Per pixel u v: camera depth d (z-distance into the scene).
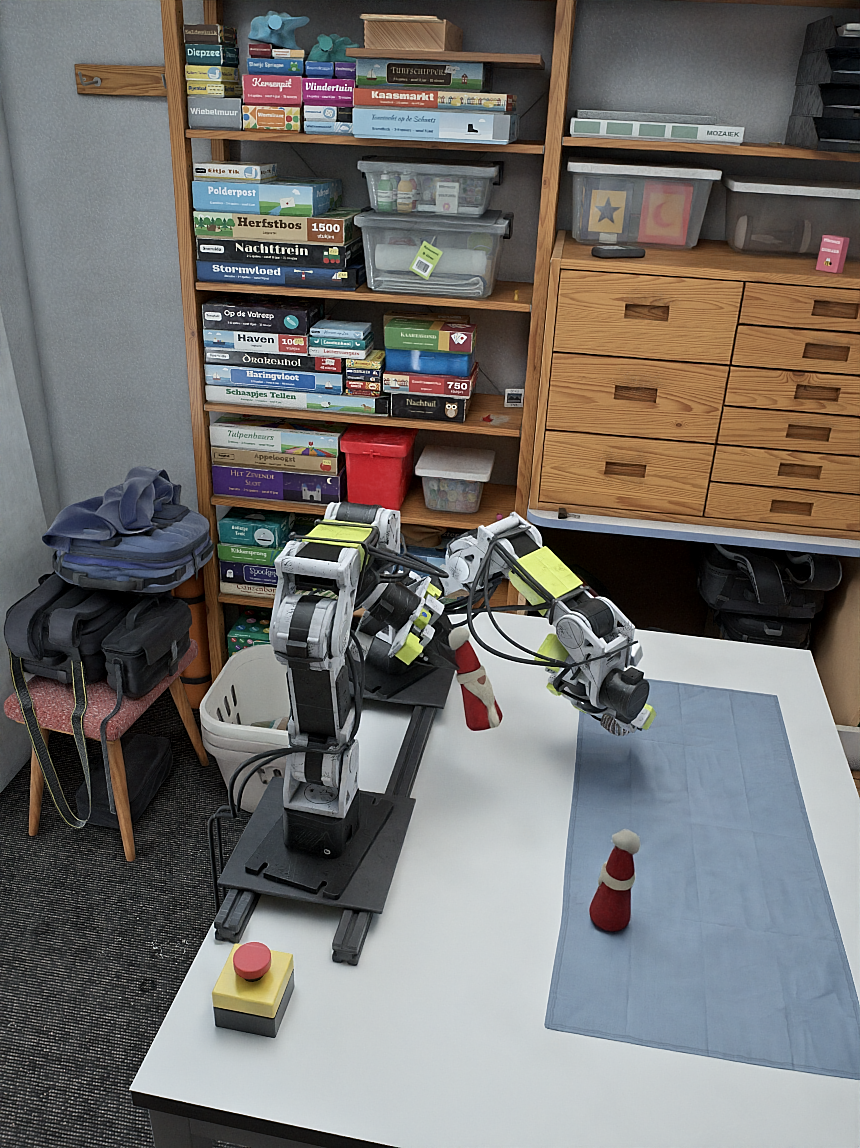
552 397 2.082
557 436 2.120
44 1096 1.780
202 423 2.459
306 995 1.035
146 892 2.251
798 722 1.536
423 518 2.489
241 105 2.124
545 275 2.166
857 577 2.261
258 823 1.225
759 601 2.258
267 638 2.753
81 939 2.117
